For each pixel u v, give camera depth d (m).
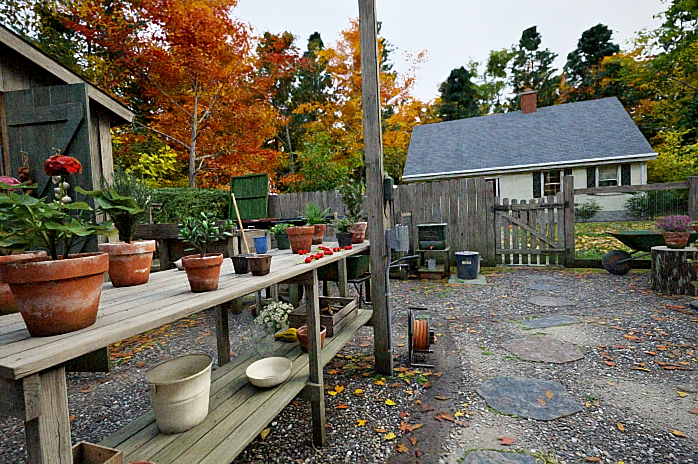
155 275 1.218
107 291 0.961
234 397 1.241
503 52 36.232
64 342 0.549
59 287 0.574
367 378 1.918
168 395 1.019
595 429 1.395
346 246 1.753
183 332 2.853
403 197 5.746
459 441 1.352
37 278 0.552
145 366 2.223
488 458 1.251
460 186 5.379
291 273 1.142
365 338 2.535
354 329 1.910
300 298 3.514
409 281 4.510
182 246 3.673
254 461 1.306
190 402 1.051
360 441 1.386
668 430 1.365
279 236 1.939
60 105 2.028
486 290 3.815
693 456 1.221
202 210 6.533
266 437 1.440
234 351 2.412
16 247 0.549
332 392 1.766
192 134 14.745
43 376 0.503
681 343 2.164
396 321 2.885
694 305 2.818
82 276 0.599
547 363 1.991
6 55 2.147
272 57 12.420
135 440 1.022
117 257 0.990
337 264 3.052
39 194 2.080
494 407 1.568
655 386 1.688
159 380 1.136
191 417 1.060
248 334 2.744
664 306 2.924
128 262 1.004
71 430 1.566
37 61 2.193
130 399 1.810
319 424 1.360
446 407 1.595
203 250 0.906
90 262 0.607
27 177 2.047
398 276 4.660
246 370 1.322
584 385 1.733
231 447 0.969
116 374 2.122
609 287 3.666
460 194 5.387
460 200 5.392
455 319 2.862
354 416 1.567
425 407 1.593
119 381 2.026
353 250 1.727
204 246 0.906
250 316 3.257
